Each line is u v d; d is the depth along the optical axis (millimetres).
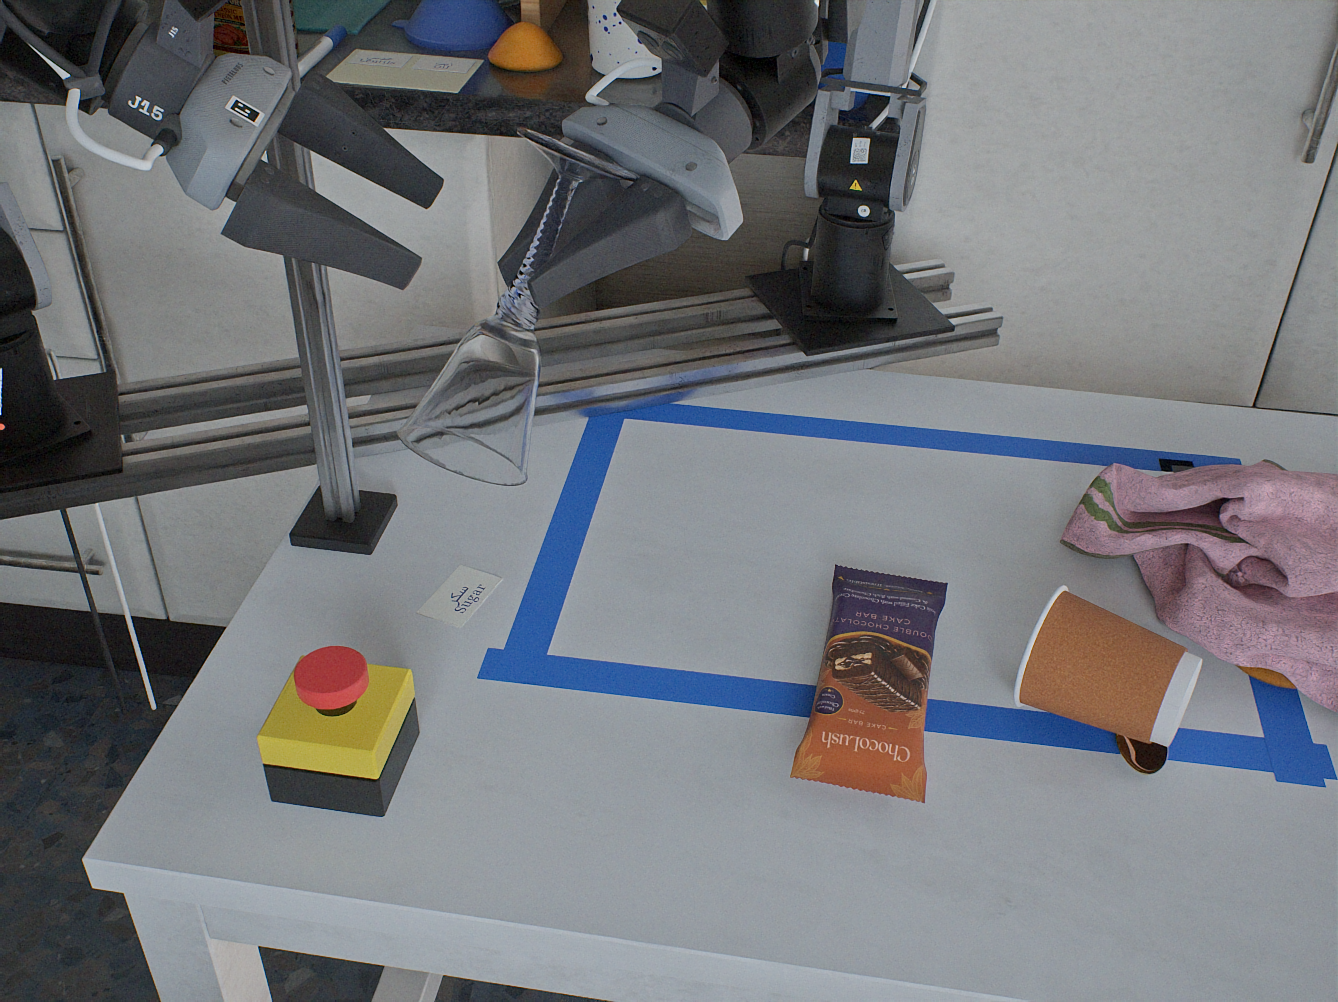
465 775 809
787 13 711
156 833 771
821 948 720
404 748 806
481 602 931
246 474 1037
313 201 634
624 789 803
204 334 1530
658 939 722
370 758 753
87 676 1946
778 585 953
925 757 828
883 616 892
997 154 1313
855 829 783
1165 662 795
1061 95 1273
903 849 772
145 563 1757
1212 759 831
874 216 1128
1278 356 1405
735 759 824
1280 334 1393
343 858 760
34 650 1949
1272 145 1275
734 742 835
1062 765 825
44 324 1550
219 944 817
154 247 1472
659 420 1113
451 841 771
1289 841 782
